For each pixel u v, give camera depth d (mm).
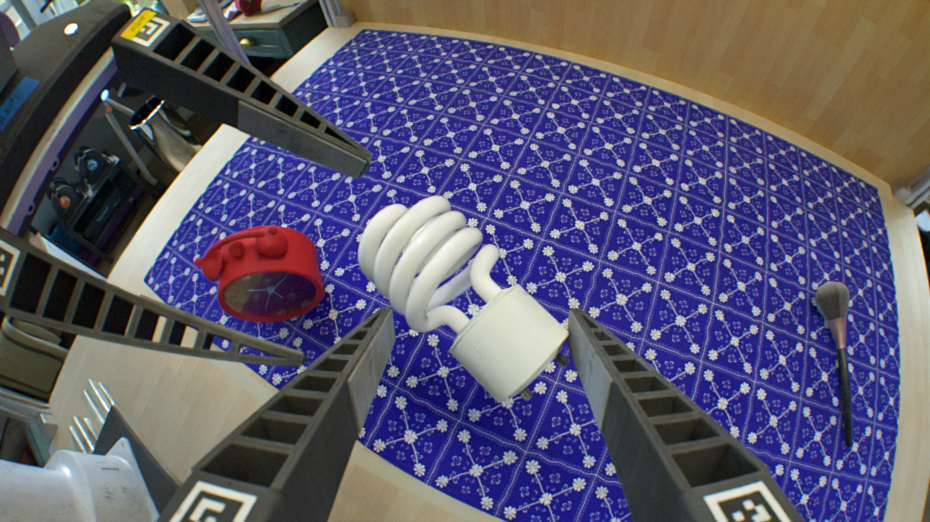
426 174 430
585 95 486
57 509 128
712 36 408
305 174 445
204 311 361
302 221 410
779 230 370
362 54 575
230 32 420
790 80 392
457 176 426
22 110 58
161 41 99
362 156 148
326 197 424
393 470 284
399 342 337
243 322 353
